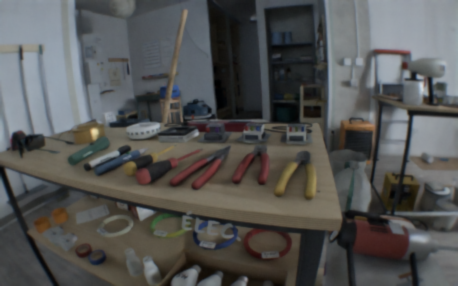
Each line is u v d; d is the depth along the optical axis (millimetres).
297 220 237
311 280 275
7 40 1321
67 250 640
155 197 303
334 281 515
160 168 358
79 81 2112
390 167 1999
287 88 4091
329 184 294
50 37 1710
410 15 1770
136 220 830
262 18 3356
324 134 2919
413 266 383
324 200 257
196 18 3732
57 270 1018
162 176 369
